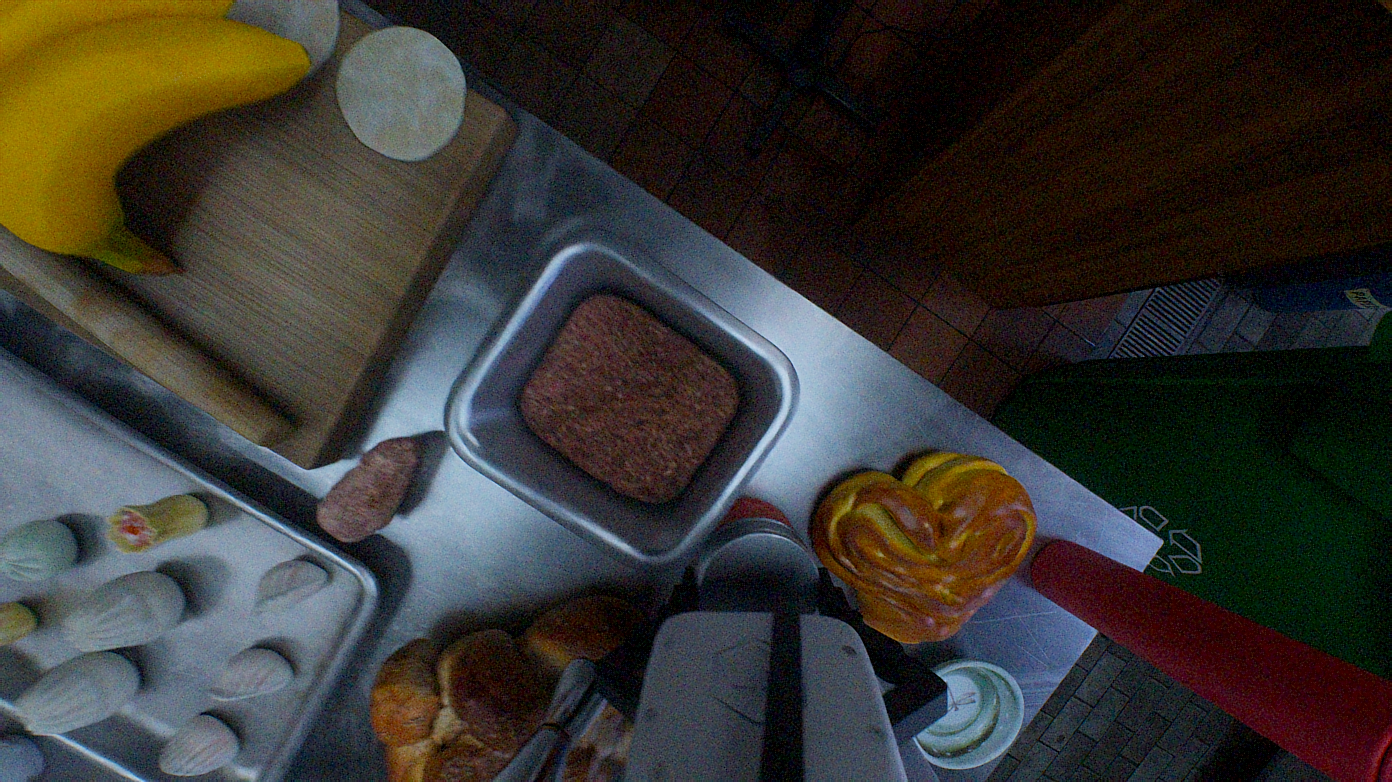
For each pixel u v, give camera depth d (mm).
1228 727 1255
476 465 207
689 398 238
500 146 245
